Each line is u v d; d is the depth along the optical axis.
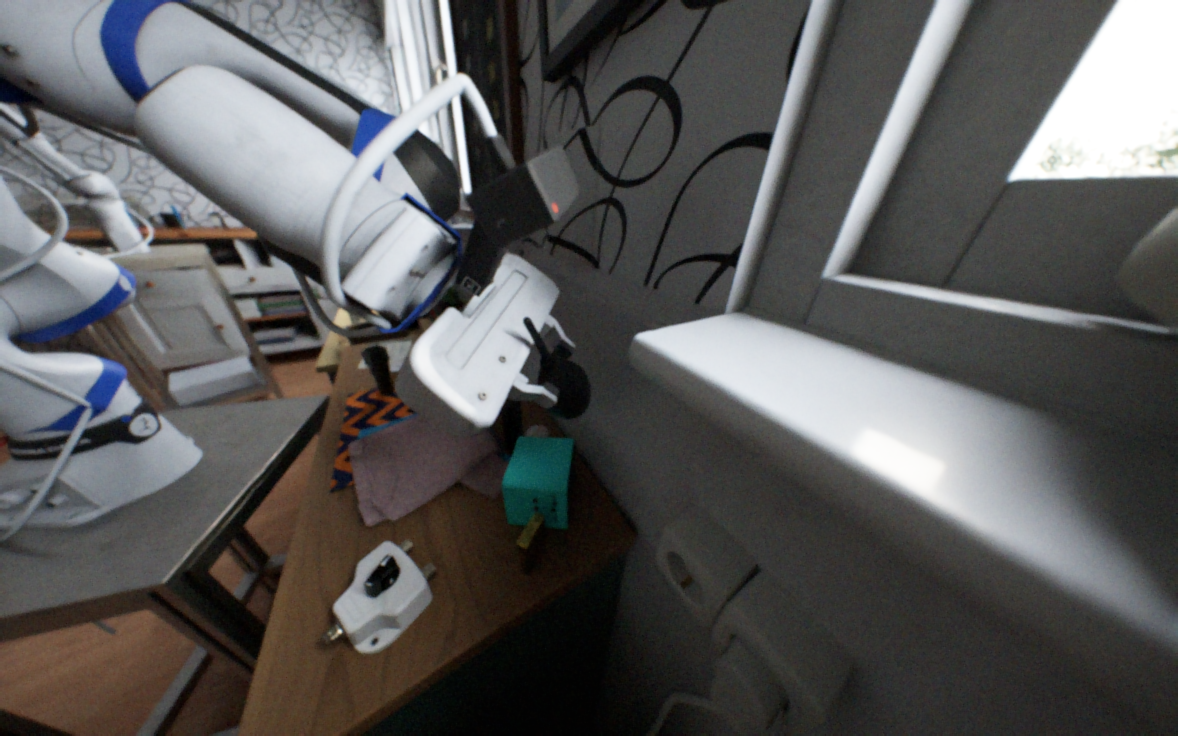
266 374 1.710
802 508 0.187
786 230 0.206
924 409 0.124
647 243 0.283
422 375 0.183
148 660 0.820
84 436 0.433
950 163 0.170
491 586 0.303
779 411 0.118
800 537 0.192
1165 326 0.125
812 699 0.163
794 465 0.110
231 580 0.996
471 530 0.353
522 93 0.440
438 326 0.202
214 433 0.620
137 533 0.437
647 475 0.330
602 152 0.312
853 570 0.169
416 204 0.234
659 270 0.277
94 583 0.380
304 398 0.740
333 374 0.811
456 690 0.304
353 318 0.944
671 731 0.409
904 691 0.160
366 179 0.131
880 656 0.166
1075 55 0.135
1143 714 0.061
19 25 0.200
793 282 0.209
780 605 0.200
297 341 2.219
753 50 0.176
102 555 0.409
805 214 0.195
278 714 0.222
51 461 0.426
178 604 0.407
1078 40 0.133
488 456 0.433
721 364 0.151
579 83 0.321
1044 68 0.141
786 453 0.112
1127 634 0.061
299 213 0.185
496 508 0.380
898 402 0.128
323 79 0.267
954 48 0.161
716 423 0.140
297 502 1.256
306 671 0.242
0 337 0.369
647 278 0.293
